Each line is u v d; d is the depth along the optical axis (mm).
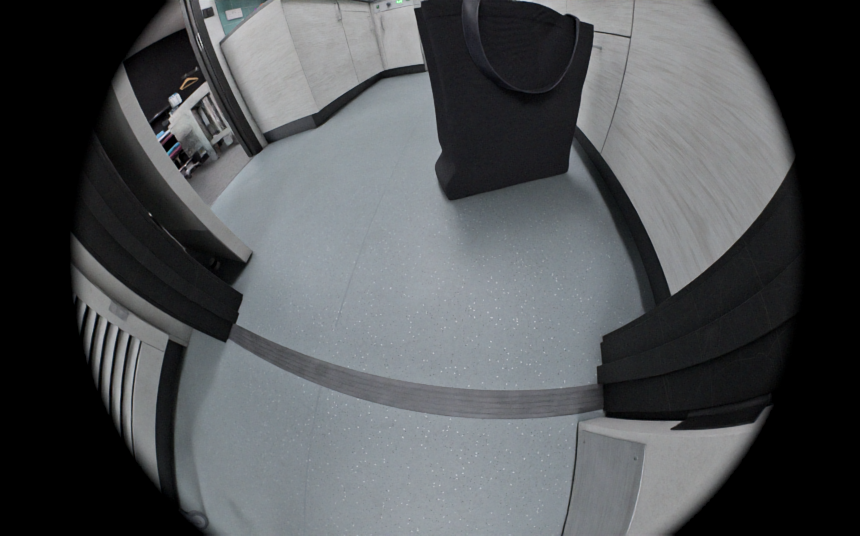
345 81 1174
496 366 309
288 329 376
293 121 1051
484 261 424
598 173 554
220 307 347
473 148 429
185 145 1213
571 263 395
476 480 202
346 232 514
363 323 375
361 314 386
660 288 297
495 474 204
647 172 274
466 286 398
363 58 1305
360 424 269
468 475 209
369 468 221
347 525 141
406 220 511
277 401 285
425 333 355
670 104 166
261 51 610
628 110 286
